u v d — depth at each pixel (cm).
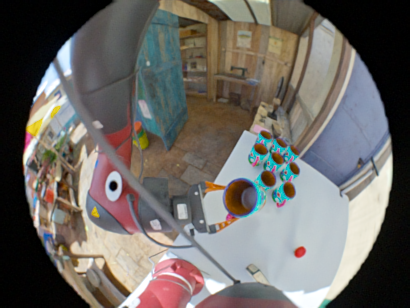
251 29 85.9
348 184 48.9
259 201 18.1
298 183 46.9
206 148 161.8
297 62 97.3
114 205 11.0
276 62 125.3
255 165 52.5
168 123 140.2
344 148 43.7
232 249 32.5
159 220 13.6
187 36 128.0
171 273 20.4
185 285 16.6
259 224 37.6
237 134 179.9
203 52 177.9
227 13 55.9
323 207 35.9
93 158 155.4
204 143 167.6
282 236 32.9
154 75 79.8
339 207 31.5
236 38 119.3
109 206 10.5
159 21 32.6
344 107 25.5
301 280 14.3
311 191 43.1
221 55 170.6
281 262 25.4
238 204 26.7
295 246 28.3
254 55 138.1
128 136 16.1
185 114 188.9
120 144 14.9
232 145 165.3
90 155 161.2
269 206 41.7
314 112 55.1
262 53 125.3
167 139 145.3
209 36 114.1
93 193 9.9
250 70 172.8
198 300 17.7
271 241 32.5
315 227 30.8
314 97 126.9
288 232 33.4
